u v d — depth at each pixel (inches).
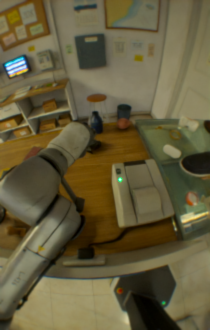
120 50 48.73
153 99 76.94
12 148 23.67
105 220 13.66
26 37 35.69
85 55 48.08
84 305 26.02
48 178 6.32
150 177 11.20
